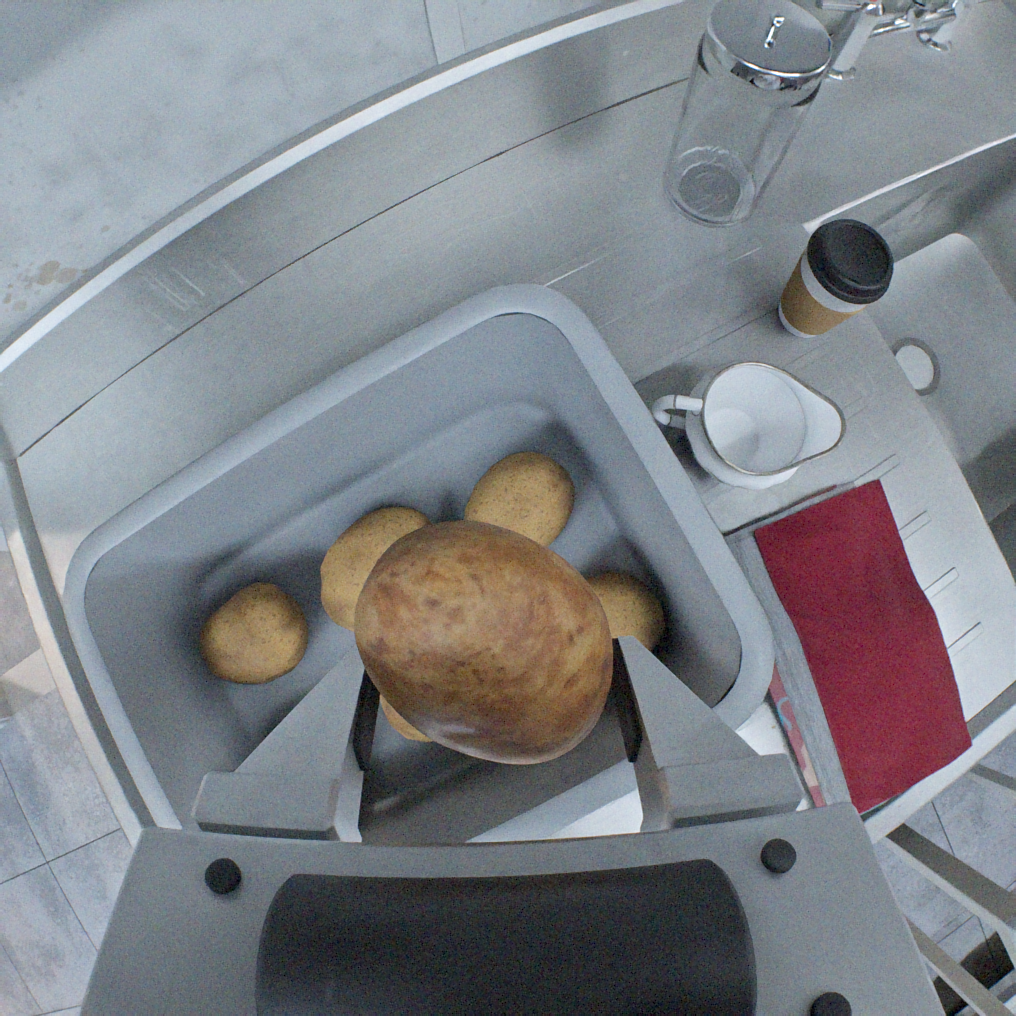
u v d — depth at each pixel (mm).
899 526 441
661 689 135
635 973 63
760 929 77
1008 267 736
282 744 117
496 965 64
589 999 61
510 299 347
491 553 113
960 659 426
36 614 447
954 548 436
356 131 386
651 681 137
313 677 442
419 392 387
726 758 115
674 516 331
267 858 86
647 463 333
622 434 342
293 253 475
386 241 484
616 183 483
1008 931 368
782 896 81
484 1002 61
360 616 117
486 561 111
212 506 371
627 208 480
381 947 65
